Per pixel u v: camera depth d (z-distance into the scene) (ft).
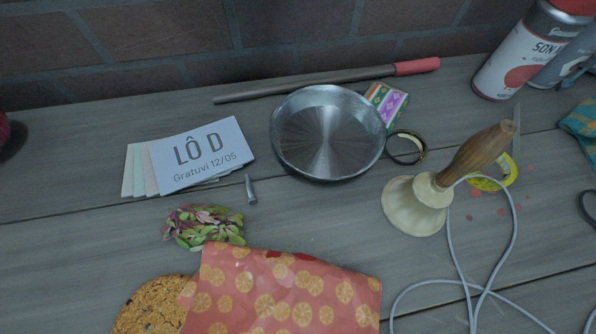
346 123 1.145
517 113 1.223
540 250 0.936
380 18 1.258
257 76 1.423
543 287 0.877
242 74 1.389
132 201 0.990
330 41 1.318
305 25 1.209
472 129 1.207
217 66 1.310
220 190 1.012
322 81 1.256
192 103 1.229
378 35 1.345
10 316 0.784
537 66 1.081
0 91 1.174
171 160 1.011
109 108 1.199
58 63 1.119
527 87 1.360
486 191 1.047
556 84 1.380
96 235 0.912
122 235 0.915
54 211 0.953
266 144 1.128
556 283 0.885
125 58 1.166
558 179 1.086
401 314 0.828
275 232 0.939
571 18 0.902
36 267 0.854
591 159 1.122
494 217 0.993
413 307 0.834
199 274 0.834
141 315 0.774
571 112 1.232
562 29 0.933
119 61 1.173
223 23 1.119
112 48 1.112
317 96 1.152
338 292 0.770
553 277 0.897
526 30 1.014
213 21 1.102
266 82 1.312
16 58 1.060
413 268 0.893
